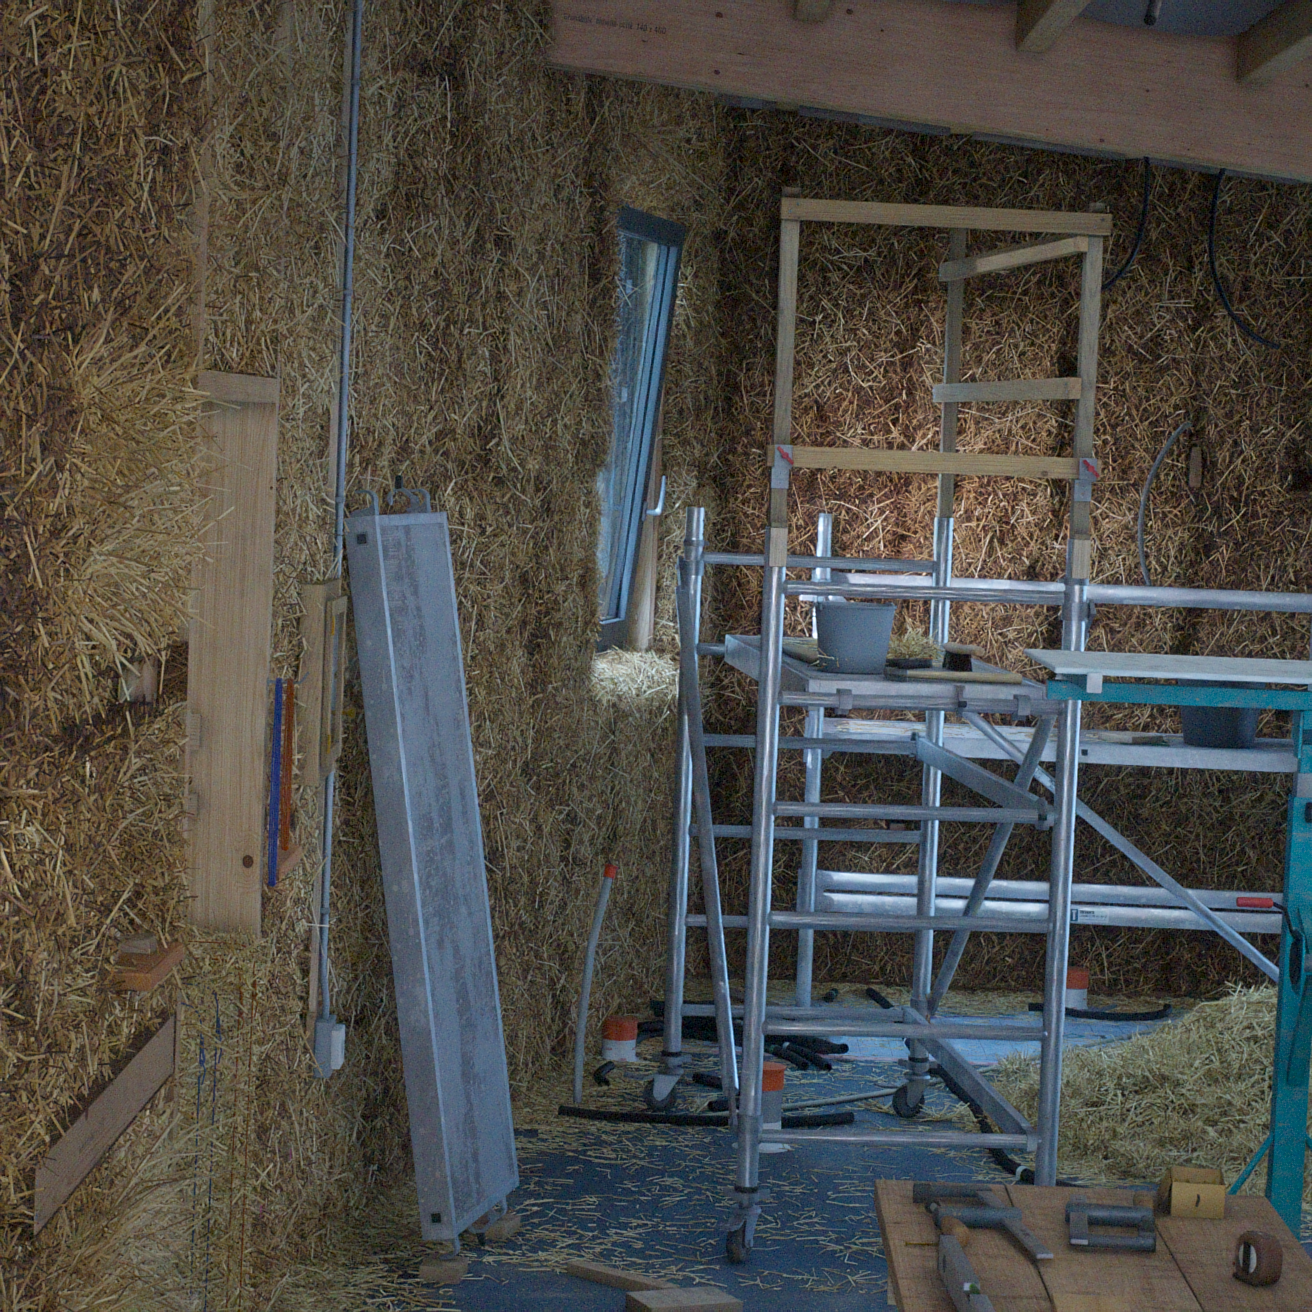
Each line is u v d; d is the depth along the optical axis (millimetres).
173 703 5412
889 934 11816
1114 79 9138
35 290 4239
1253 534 11696
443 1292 7515
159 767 5347
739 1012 9603
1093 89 9141
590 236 9744
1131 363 11664
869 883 11632
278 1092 6743
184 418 5035
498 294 8819
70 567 4413
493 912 8982
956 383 9531
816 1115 9515
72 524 4372
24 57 3802
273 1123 6805
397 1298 7422
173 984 5299
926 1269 4728
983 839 11749
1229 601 10956
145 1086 5198
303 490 6791
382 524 7572
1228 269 11663
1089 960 11814
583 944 10027
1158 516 11659
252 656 6428
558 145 9333
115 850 4901
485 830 8952
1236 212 11627
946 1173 8969
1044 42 8904
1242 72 9030
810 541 11739
